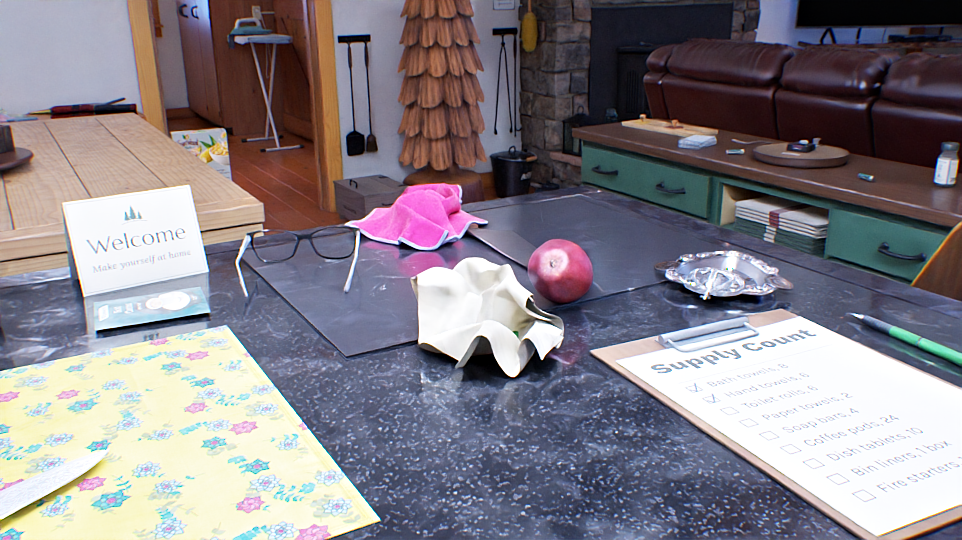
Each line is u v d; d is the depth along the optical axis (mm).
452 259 1038
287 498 562
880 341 790
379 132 4970
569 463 599
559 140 5138
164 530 531
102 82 4159
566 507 549
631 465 595
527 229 1159
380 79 4884
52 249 1827
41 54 3996
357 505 553
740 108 3034
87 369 758
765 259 1027
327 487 573
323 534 524
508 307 767
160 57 8340
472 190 4754
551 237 1121
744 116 3039
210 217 1980
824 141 2783
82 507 556
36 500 564
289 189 5514
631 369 732
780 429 630
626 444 622
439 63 4476
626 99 5239
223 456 613
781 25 6379
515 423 654
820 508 539
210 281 982
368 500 560
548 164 5250
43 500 564
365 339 808
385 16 4796
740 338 786
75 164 2523
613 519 536
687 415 655
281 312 885
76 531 531
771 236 2365
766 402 670
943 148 2063
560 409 675
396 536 523
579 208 1262
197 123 8262
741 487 567
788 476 571
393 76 4919
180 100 8543
